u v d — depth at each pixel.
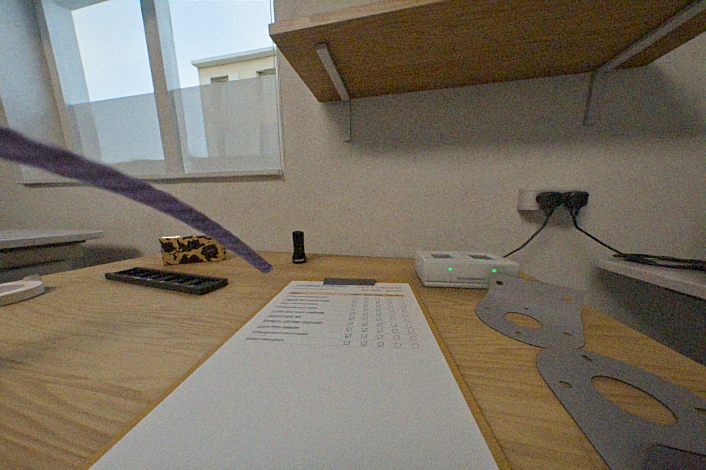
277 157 0.737
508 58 0.368
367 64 0.384
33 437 0.116
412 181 0.510
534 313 0.251
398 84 0.446
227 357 0.173
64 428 0.121
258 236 0.629
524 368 0.166
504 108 0.446
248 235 0.636
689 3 0.269
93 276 0.387
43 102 0.846
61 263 0.589
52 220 0.814
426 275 0.330
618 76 0.399
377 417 0.124
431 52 0.354
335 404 0.132
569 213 0.409
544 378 0.154
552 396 0.141
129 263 0.477
